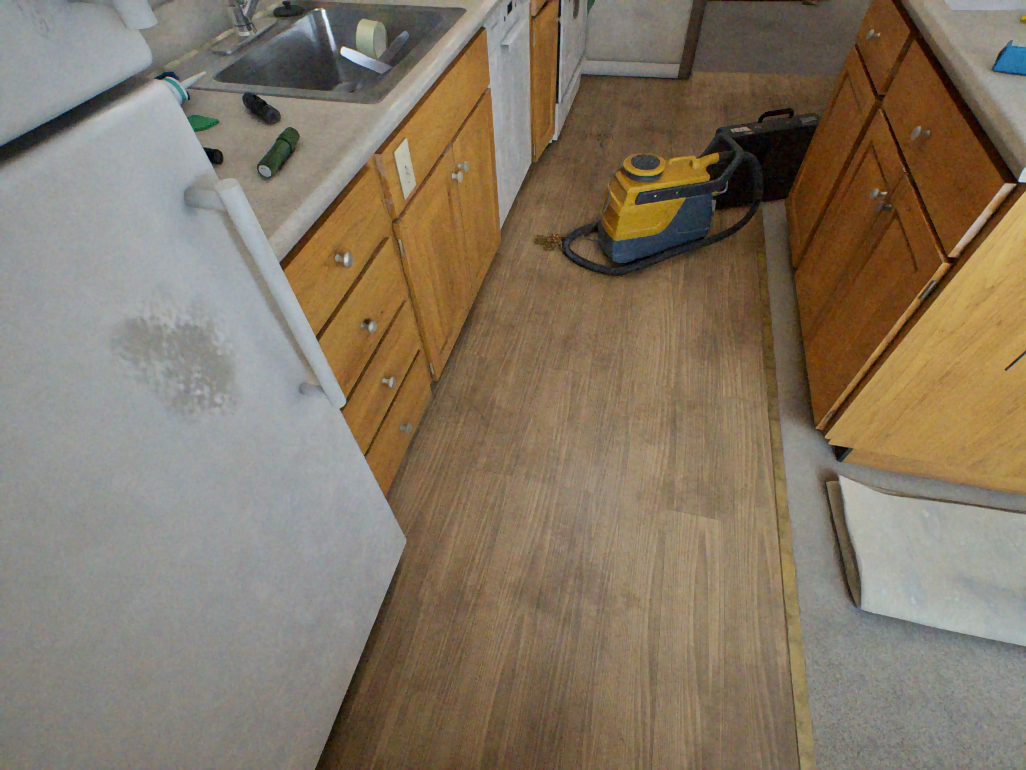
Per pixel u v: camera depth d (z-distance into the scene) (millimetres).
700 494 1464
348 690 1190
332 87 1609
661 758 1087
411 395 1444
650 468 1523
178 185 489
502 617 1274
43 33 370
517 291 2065
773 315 1914
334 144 962
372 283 1116
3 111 355
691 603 1278
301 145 964
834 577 1306
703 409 1653
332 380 695
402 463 1570
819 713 1128
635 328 1902
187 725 630
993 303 1030
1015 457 1328
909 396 1261
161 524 536
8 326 377
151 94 453
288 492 745
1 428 384
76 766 496
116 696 523
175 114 475
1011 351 1102
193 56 1283
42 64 372
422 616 1284
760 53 3524
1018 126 879
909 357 1174
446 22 1377
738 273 2077
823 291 1609
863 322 1298
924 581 1247
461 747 1112
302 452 762
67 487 437
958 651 1195
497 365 1813
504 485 1507
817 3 4071
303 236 886
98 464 459
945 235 1027
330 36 1544
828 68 3307
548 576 1333
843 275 1466
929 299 1074
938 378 1199
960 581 1261
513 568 1350
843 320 1415
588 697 1160
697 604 1276
